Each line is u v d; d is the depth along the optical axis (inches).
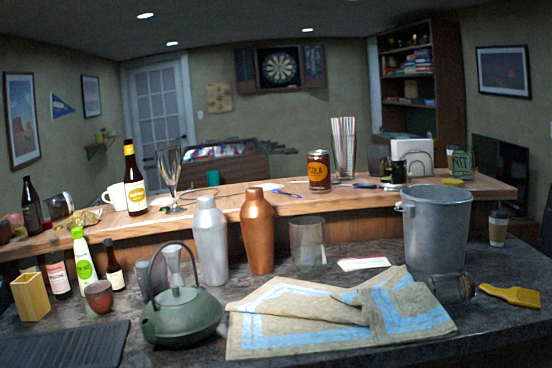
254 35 182.81
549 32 76.06
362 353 32.27
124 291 45.56
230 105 213.72
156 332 32.95
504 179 108.64
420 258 44.10
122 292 45.37
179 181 131.38
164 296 35.20
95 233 45.90
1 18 57.80
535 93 91.54
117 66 191.68
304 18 145.35
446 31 117.20
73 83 128.73
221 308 35.91
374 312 34.67
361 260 47.57
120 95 200.31
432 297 35.33
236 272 47.59
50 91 108.30
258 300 40.50
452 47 119.86
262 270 46.03
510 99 103.75
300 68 208.60
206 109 213.27
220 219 42.13
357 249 51.10
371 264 46.41
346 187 52.77
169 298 34.76
